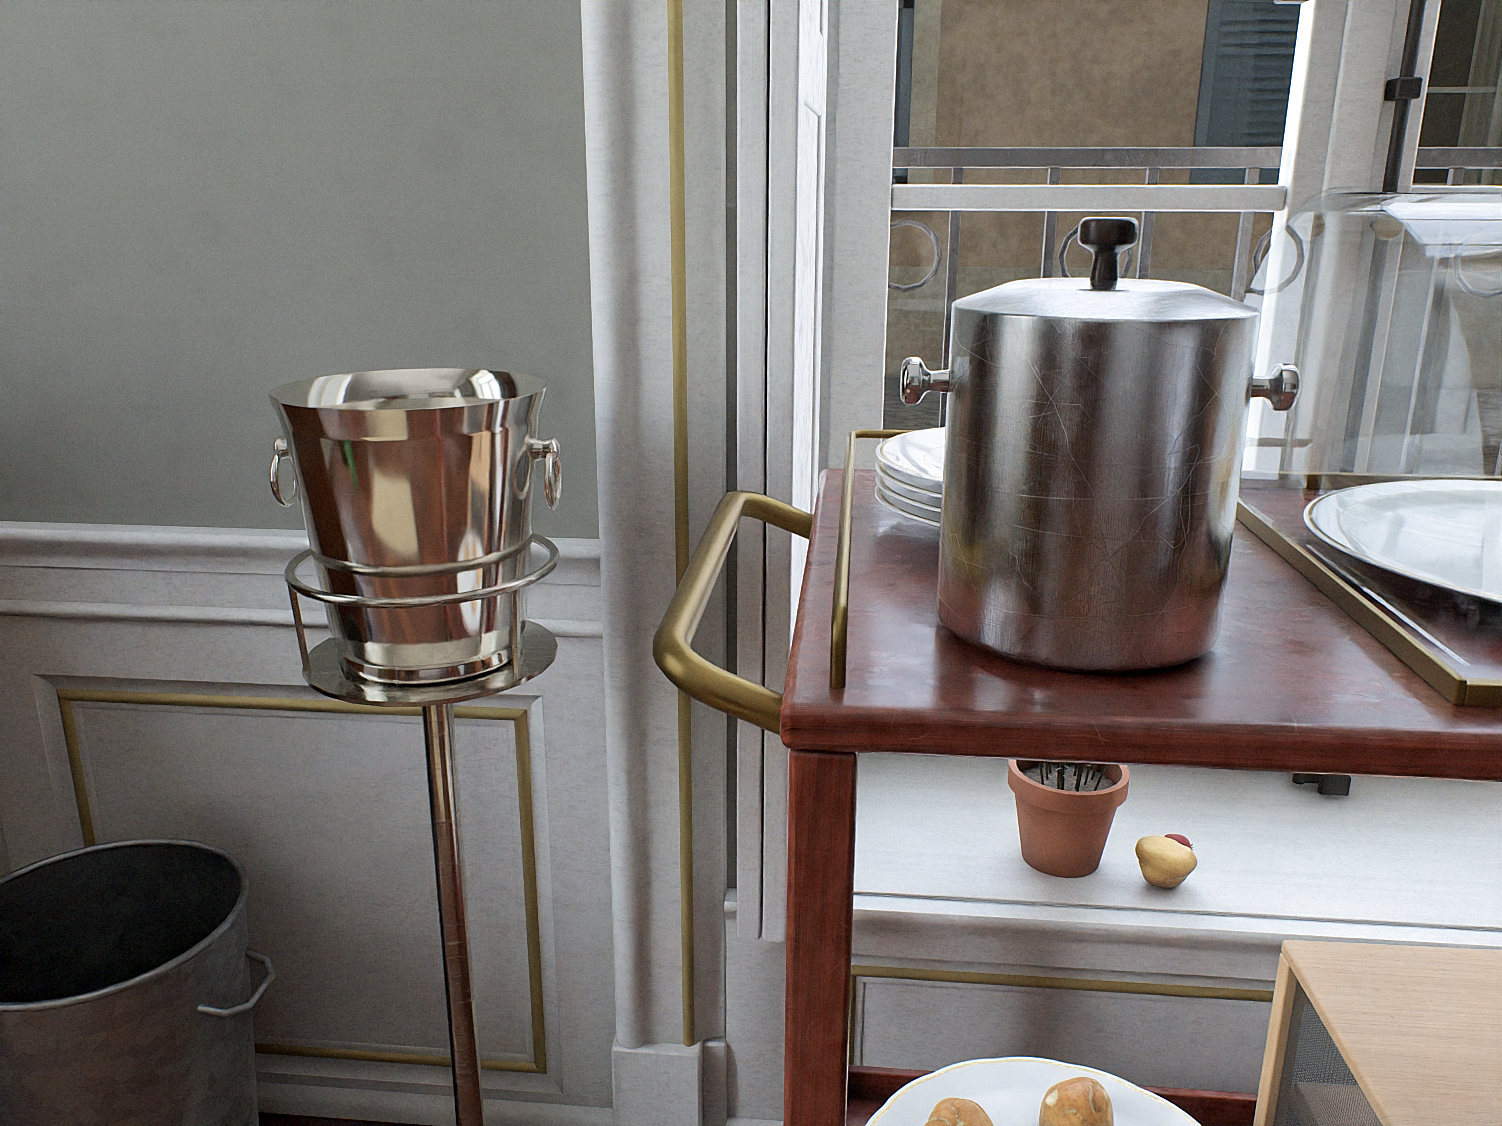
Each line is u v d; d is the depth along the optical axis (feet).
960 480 1.784
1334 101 3.884
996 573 1.744
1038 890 3.869
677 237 3.216
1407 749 1.561
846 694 1.670
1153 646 1.708
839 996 1.773
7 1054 3.084
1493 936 3.657
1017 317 1.632
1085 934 3.728
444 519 2.703
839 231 4.166
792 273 2.977
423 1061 4.191
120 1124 3.229
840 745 1.640
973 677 1.731
